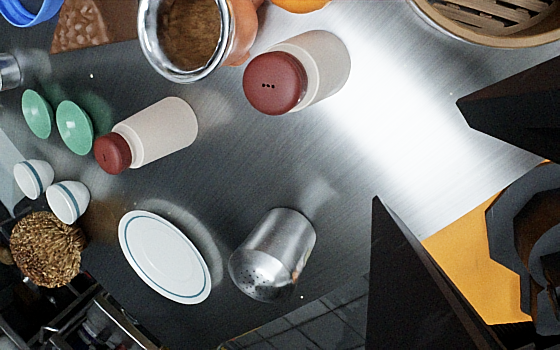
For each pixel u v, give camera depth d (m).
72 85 0.400
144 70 0.342
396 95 0.258
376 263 0.055
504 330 1.224
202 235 0.421
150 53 0.219
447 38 0.224
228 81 0.310
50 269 0.467
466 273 0.474
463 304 0.051
